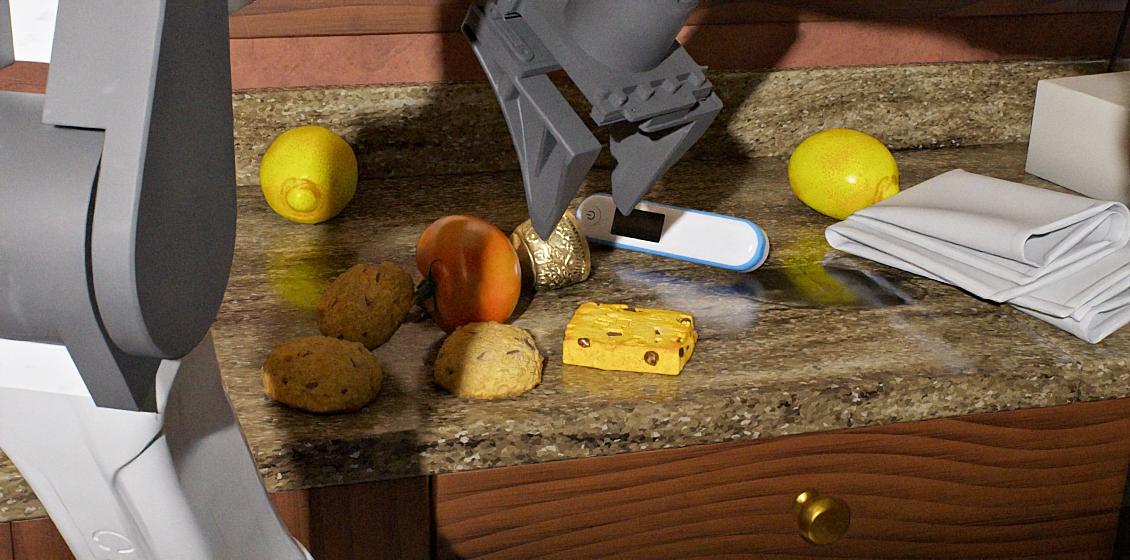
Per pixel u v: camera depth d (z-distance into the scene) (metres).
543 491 0.925
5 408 0.408
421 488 0.900
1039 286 1.029
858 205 1.218
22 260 0.356
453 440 0.883
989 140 1.479
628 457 0.934
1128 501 1.701
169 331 0.374
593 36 0.769
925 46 1.451
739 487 0.966
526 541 0.934
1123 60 1.491
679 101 0.792
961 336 1.033
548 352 0.986
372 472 0.876
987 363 0.992
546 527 0.935
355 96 1.284
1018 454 1.021
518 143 0.810
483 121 1.324
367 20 1.284
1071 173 1.349
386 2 1.284
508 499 0.920
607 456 0.930
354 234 1.184
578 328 0.976
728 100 1.384
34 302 0.361
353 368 0.897
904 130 1.448
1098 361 1.002
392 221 1.215
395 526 0.904
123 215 0.349
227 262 0.406
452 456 0.887
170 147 0.364
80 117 0.353
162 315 0.369
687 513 0.961
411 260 1.135
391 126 1.302
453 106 1.312
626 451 0.921
